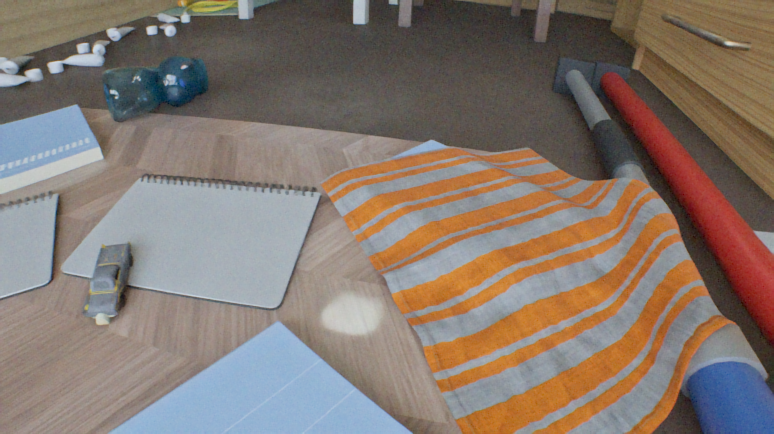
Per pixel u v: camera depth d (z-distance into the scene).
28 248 0.335
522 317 0.295
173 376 0.254
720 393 0.201
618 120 0.664
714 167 0.545
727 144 0.585
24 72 0.832
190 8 1.430
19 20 0.950
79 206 0.403
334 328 0.298
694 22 0.657
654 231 0.328
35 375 0.241
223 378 0.237
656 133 0.499
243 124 0.575
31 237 0.347
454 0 1.737
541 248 0.347
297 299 0.319
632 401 0.246
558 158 0.532
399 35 1.070
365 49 0.934
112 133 0.551
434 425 0.238
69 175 0.454
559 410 0.244
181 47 0.964
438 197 0.405
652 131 0.508
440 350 0.283
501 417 0.241
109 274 0.290
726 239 0.324
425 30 1.142
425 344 0.283
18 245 0.336
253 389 0.233
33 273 0.311
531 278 0.316
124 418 0.225
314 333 0.293
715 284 0.342
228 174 0.464
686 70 0.677
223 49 0.932
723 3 0.577
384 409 0.247
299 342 0.264
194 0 1.517
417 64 0.847
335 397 0.233
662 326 0.261
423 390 0.258
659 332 0.261
